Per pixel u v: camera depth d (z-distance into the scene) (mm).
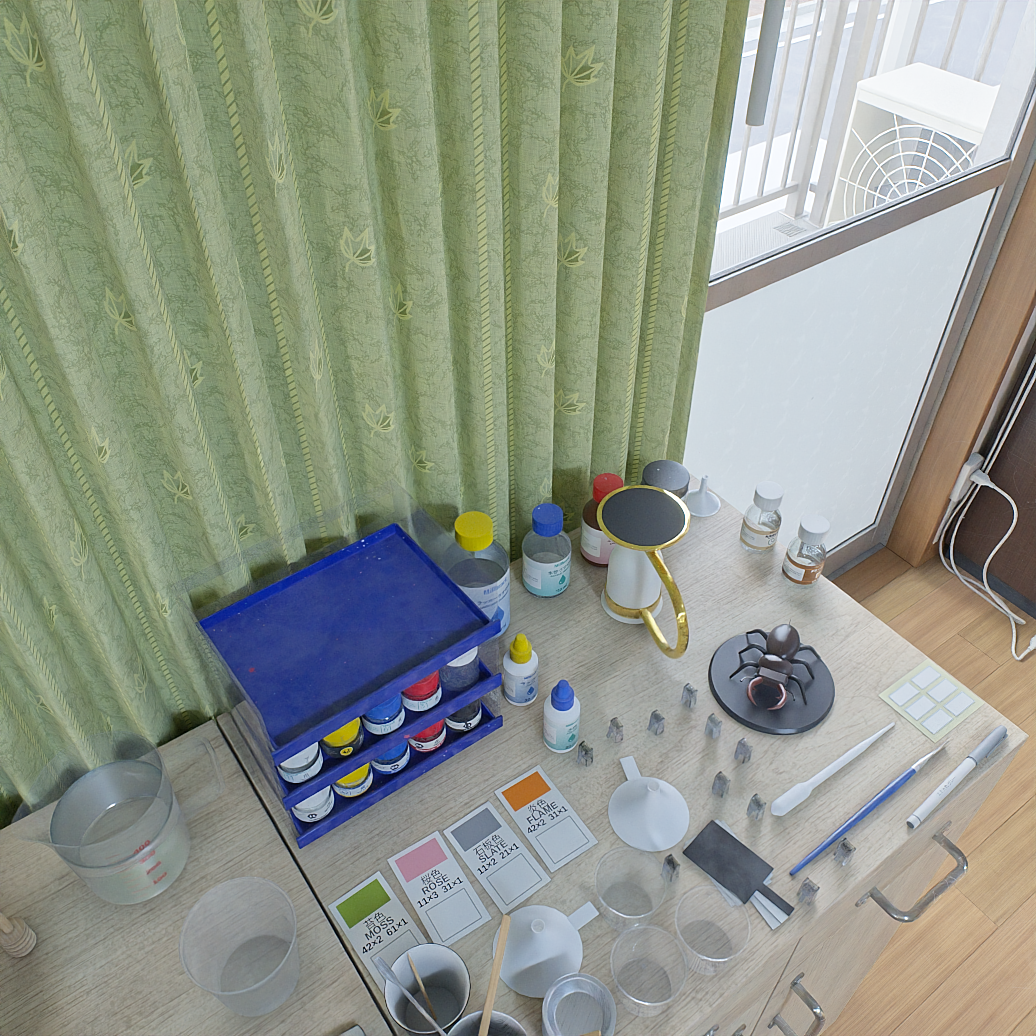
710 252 913
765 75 752
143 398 674
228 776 799
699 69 762
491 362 819
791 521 1762
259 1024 659
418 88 626
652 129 767
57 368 606
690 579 960
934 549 2030
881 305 1492
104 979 681
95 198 547
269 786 739
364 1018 661
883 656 889
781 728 825
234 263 627
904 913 774
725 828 760
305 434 770
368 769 798
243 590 796
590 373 904
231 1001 627
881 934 1038
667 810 752
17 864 744
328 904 720
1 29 503
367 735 751
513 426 929
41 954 694
